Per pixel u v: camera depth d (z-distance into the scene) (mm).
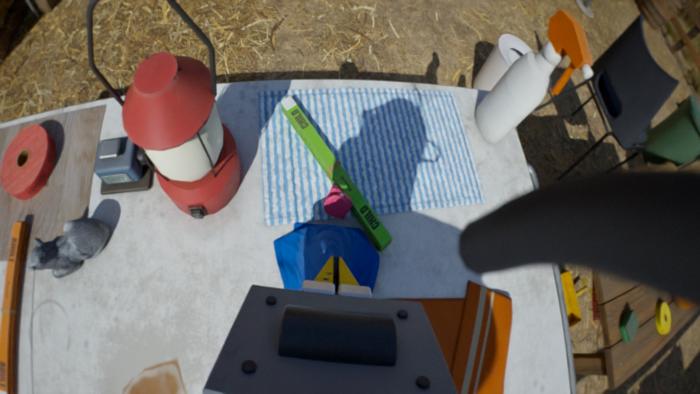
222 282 380
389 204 448
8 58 1159
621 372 696
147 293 358
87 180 381
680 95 2673
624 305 770
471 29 1746
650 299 805
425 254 438
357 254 405
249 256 396
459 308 421
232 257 392
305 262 358
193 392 334
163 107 234
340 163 433
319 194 435
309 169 443
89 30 169
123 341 333
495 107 467
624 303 772
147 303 354
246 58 1375
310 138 437
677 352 1363
